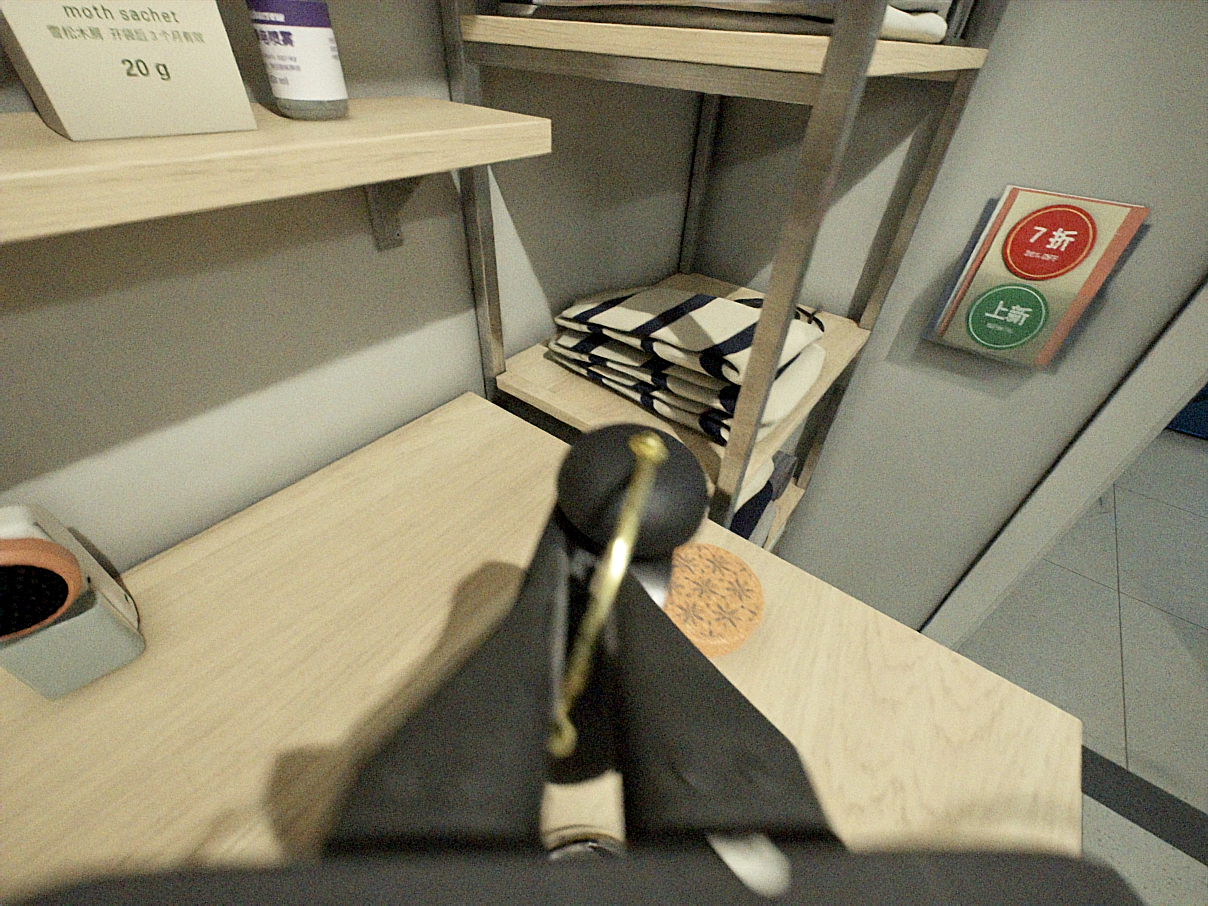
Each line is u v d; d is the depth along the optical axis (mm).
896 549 1085
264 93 392
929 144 736
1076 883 54
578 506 160
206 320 423
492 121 381
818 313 904
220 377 449
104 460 408
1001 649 1352
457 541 493
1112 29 592
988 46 624
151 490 443
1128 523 1747
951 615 1067
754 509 817
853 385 971
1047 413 807
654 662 92
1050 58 630
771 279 398
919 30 402
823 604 459
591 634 113
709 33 344
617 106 701
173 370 419
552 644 102
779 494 1076
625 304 652
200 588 439
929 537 1027
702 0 369
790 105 815
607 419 627
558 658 103
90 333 370
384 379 584
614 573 115
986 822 336
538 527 512
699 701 83
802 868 54
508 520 517
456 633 419
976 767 361
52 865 297
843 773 354
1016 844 59
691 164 910
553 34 410
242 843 308
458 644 412
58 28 234
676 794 68
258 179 269
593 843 301
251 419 485
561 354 712
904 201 786
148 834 309
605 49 391
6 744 342
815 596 465
